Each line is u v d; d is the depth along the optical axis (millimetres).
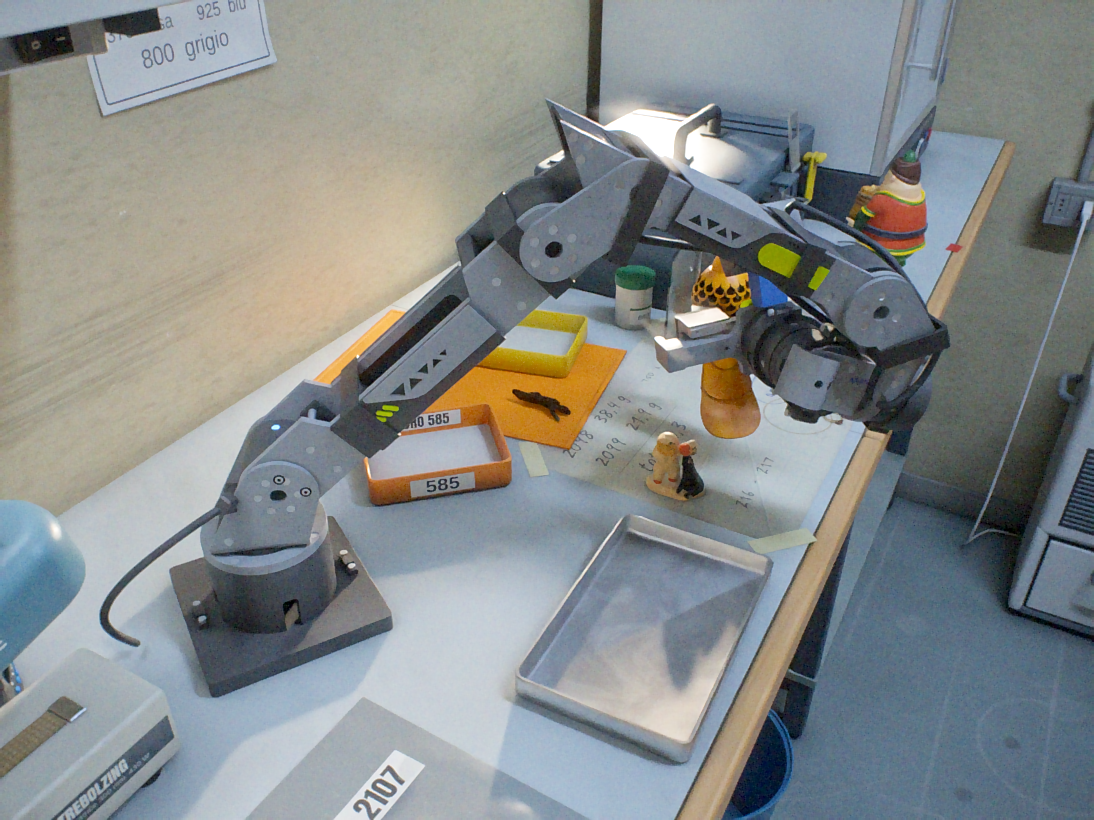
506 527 844
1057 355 2003
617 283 1143
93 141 803
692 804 610
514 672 675
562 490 890
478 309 618
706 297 869
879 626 1971
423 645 725
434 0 1158
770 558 777
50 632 735
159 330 920
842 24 1324
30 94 744
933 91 1683
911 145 1594
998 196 1912
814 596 779
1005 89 1816
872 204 1195
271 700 680
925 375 697
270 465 649
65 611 754
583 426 982
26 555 496
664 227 609
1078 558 1857
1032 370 1899
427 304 668
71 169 792
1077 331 1960
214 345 990
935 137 1857
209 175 923
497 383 1051
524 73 1390
